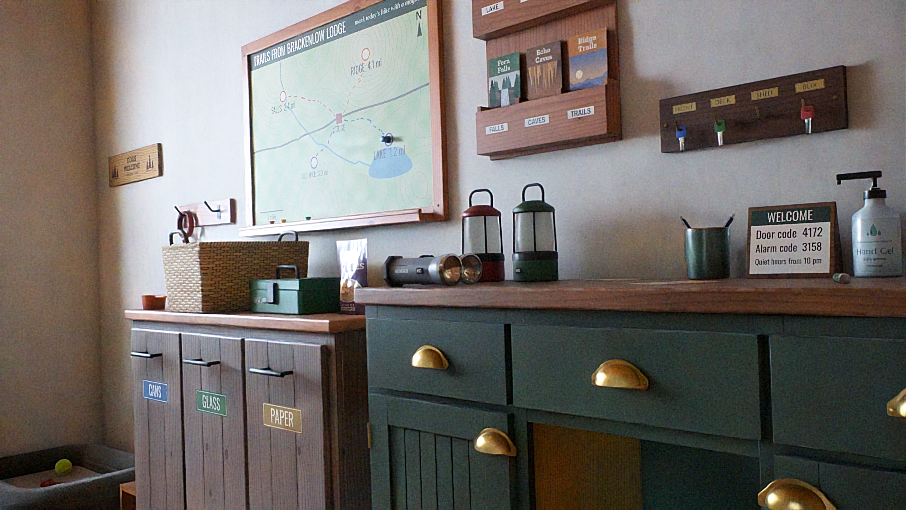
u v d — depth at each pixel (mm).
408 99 2165
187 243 2158
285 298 1963
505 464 1382
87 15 3778
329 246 2455
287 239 2621
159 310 2400
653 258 1647
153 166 3292
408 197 2171
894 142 1321
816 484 1006
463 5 2027
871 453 959
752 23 1490
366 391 1807
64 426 3646
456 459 1477
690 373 1128
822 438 1000
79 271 3715
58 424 3628
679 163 1602
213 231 2976
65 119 3692
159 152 3269
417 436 1553
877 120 1339
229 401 2043
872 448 958
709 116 1535
